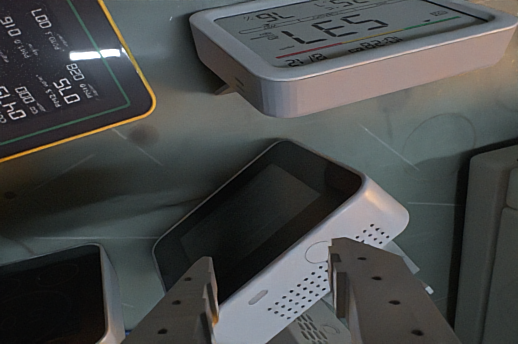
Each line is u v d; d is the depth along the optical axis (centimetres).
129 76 14.6
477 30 13.3
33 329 14.9
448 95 24.2
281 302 15.4
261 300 15.0
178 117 19.3
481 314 29.9
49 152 18.1
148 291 23.0
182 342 7.7
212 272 11.0
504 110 26.2
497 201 25.0
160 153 19.8
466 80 24.1
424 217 28.0
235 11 16.7
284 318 15.8
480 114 25.6
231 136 20.6
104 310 15.2
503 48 14.2
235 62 13.2
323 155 17.7
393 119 23.6
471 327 31.3
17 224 18.9
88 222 20.1
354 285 9.1
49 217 19.3
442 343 7.1
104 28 13.7
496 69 24.5
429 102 23.9
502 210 24.8
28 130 14.3
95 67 14.1
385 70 12.8
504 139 27.3
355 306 8.3
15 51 13.1
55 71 13.8
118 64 14.3
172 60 18.1
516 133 27.5
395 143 24.4
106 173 19.3
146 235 21.4
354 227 15.0
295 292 15.4
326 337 20.2
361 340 7.3
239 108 20.2
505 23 13.6
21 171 18.0
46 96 14.0
